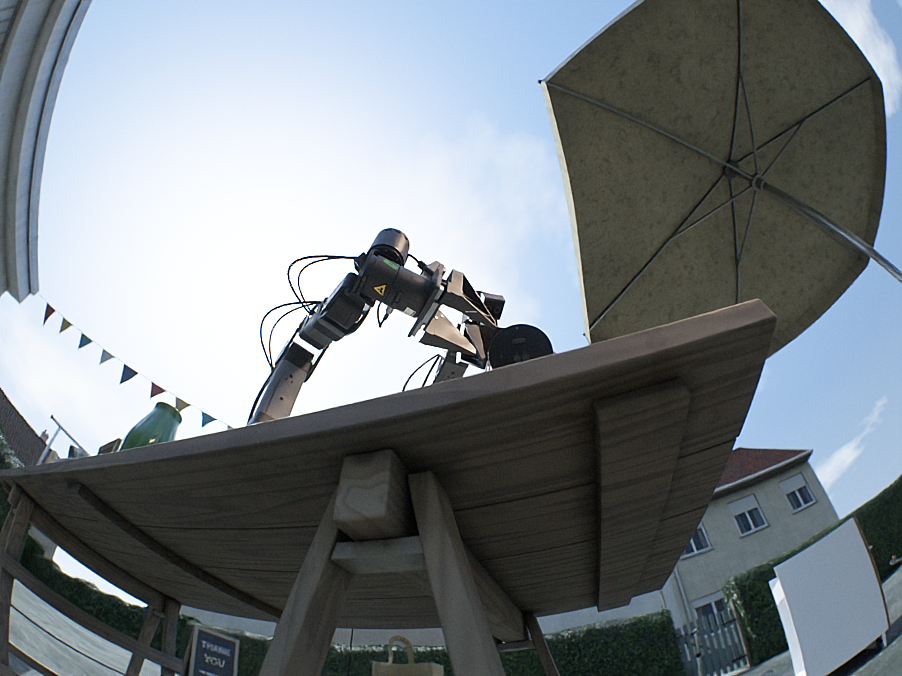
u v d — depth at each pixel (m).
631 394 0.249
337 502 0.252
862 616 0.716
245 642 5.443
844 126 1.200
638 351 0.239
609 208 1.605
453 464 0.299
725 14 1.014
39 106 1.078
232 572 0.527
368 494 0.251
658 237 1.796
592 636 4.413
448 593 0.207
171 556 0.492
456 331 0.600
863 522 3.551
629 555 0.420
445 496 0.297
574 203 1.540
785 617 1.327
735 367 0.244
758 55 1.136
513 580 0.505
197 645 2.559
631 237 1.735
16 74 0.677
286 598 0.609
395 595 0.549
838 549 1.055
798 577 1.137
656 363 0.237
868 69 0.829
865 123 1.098
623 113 1.369
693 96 1.337
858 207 1.441
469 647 0.177
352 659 4.984
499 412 0.261
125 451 0.341
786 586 1.156
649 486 0.304
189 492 0.345
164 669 0.618
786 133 1.409
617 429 0.248
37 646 0.607
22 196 1.387
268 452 0.289
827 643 0.784
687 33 1.094
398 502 0.262
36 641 0.670
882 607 0.640
